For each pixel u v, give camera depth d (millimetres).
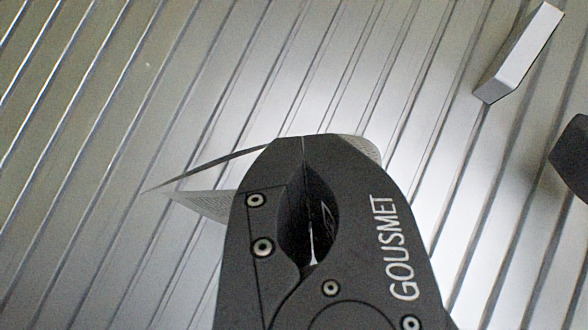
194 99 476
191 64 483
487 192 449
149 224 453
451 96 481
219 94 476
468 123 463
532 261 436
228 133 468
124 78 491
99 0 510
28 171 467
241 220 123
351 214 120
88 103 479
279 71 479
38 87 484
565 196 447
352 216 119
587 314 425
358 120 467
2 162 470
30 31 496
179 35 491
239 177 459
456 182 464
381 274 103
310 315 97
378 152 378
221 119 471
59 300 442
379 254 108
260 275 107
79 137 472
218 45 486
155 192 459
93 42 491
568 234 439
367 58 479
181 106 483
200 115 472
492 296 442
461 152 457
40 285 445
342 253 109
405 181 454
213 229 451
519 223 453
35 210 459
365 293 100
